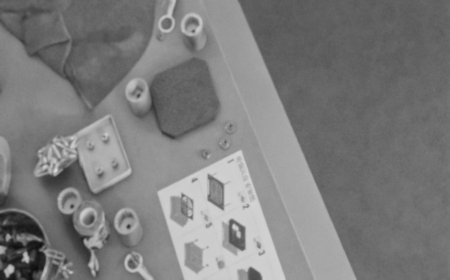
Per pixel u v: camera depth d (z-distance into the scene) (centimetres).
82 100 216.0
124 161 210.3
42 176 210.4
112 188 208.8
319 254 283.3
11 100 216.7
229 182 208.1
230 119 213.0
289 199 289.2
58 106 215.7
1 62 219.9
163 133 212.2
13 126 214.6
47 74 218.4
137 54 218.9
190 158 210.4
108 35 220.8
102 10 222.9
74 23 222.1
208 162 209.9
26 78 218.3
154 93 214.6
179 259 203.0
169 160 210.4
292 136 295.7
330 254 283.1
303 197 289.2
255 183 207.9
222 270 201.8
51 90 217.1
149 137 212.4
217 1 312.1
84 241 199.6
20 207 208.3
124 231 200.7
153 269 202.6
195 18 216.8
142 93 211.3
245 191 207.3
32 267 198.7
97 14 222.7
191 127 211.6
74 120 214.4
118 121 213.9
